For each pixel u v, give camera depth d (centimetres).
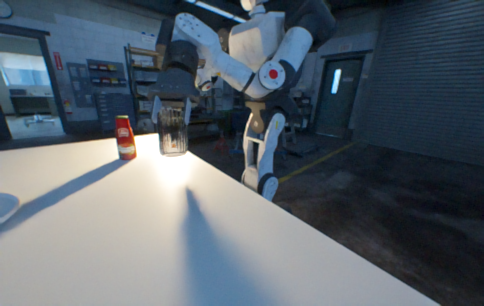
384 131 409.3
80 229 43.2
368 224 161.2
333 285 32.6
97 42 416.3
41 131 440.1
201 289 31.1
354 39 423.9
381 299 30.6
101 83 439.5
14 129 449.4
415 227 159.7
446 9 314.5
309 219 164.8
